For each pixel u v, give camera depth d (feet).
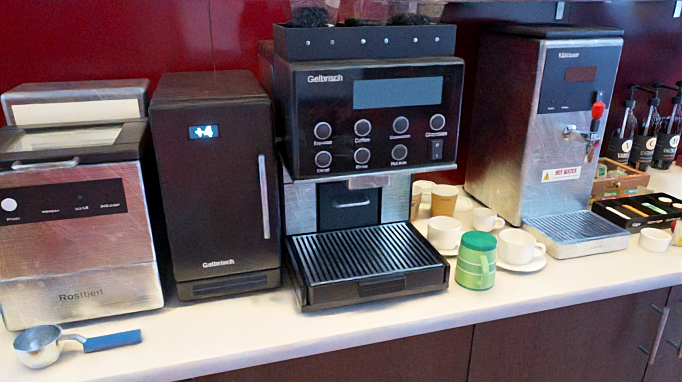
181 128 2.831
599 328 3.871
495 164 4.508
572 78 3.883
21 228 2.781
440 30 2.926
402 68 2.776
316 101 2.711
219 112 2.855
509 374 3.783
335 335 3.044
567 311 3.693
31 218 2.770
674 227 4.215
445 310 3.270
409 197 3.896
